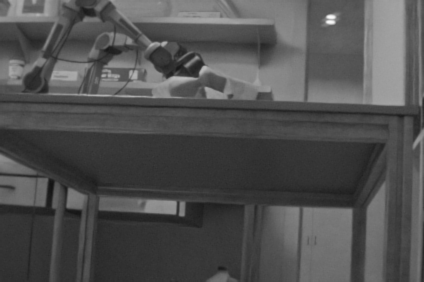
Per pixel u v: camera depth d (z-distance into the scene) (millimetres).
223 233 3578
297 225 3535
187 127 1585
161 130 1595
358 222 2718
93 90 2563
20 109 1634
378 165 1844
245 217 3012
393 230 1496
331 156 2035
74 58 3842
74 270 3616
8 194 3096
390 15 2184
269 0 3793
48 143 2108
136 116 1613
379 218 8704
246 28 3538
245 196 2781
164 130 1593
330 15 8519
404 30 1569
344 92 9741
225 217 3592
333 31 9040
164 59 2100
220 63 3752
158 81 3767
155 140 1967
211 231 3586
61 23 2119
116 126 1602
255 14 3786
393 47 2080
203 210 3610
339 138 1563
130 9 3864
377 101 2569
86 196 2833
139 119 1611
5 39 3891
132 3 3870
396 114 1537
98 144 2074
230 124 1576
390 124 1540
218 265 3549
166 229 3610
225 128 1576
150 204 3024
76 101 1612
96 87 2575
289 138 1594
